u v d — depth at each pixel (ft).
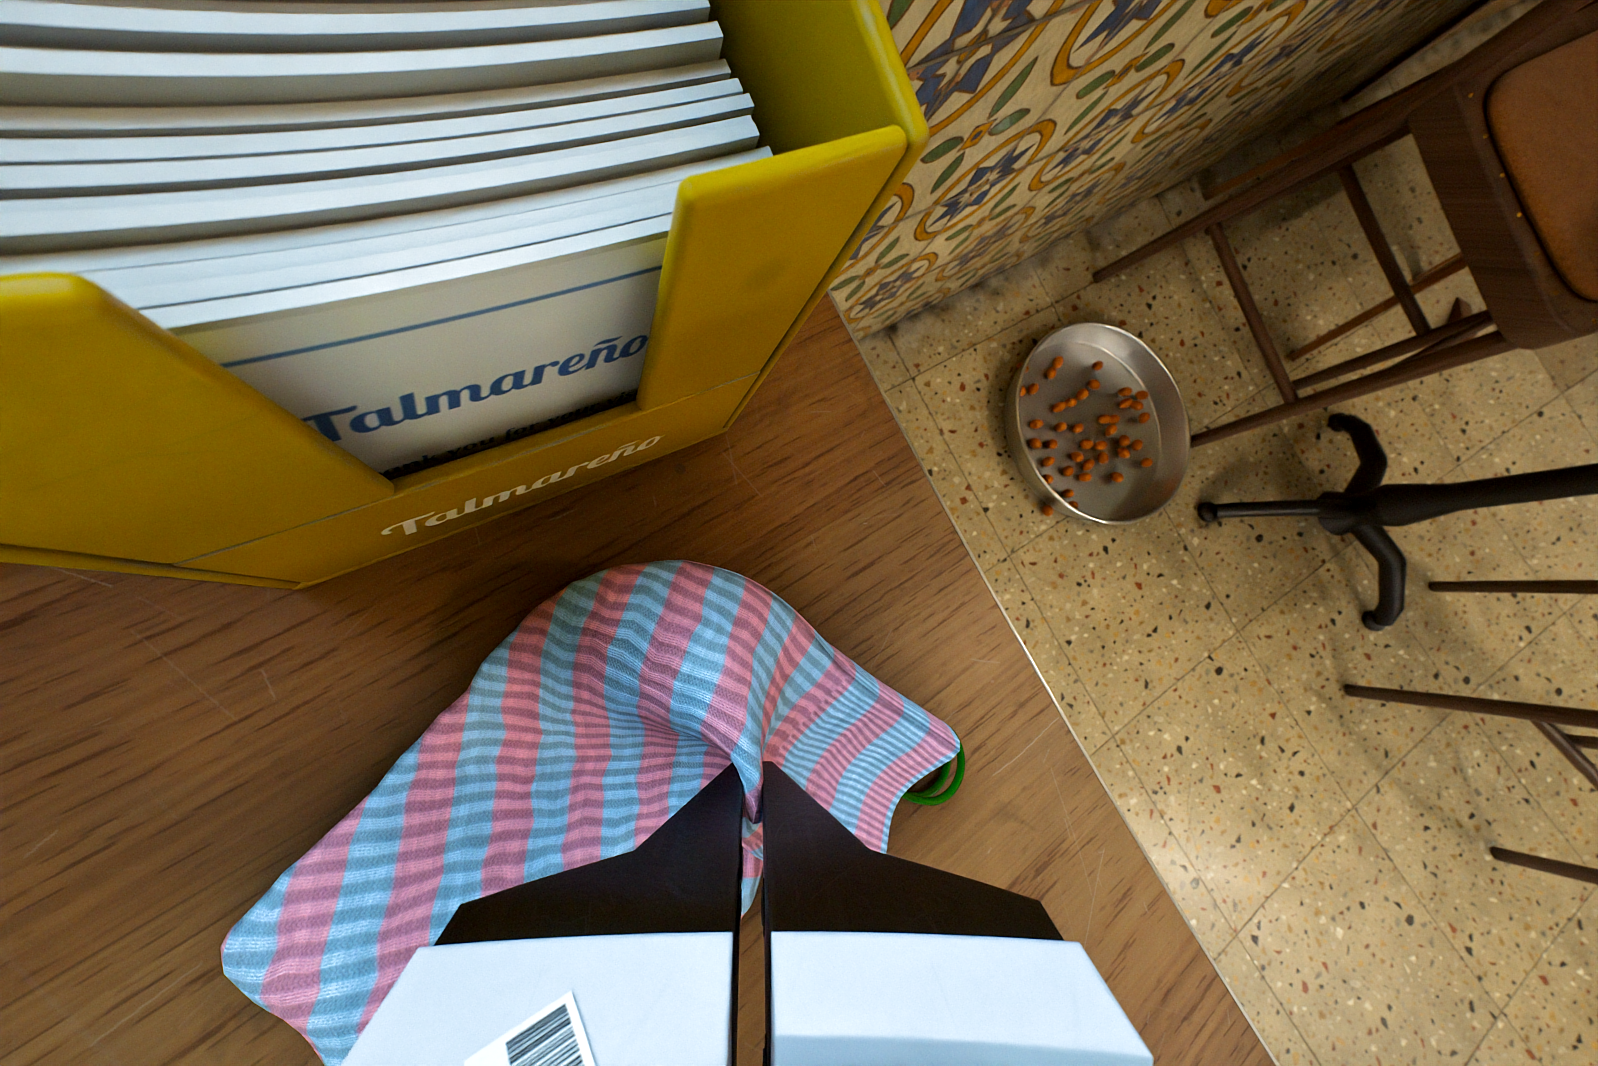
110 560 0.271
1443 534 4.744
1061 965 0.224
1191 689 3.875
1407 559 4.606
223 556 0.311
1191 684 3.882
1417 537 4.669
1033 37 1.476
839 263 0.292
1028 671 0.616
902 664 0.573
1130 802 3.606
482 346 0.265
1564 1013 4.255
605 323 0.293
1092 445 3.852
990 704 0.596
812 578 0.557
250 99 0.215
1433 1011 3.984
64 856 0.389
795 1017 0.202
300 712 0.426
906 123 0.224
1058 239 3.950
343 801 0.426
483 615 0.467
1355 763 4.161
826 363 0.595
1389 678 4.372
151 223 0.197
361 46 0.228
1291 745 4.036
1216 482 4.210
